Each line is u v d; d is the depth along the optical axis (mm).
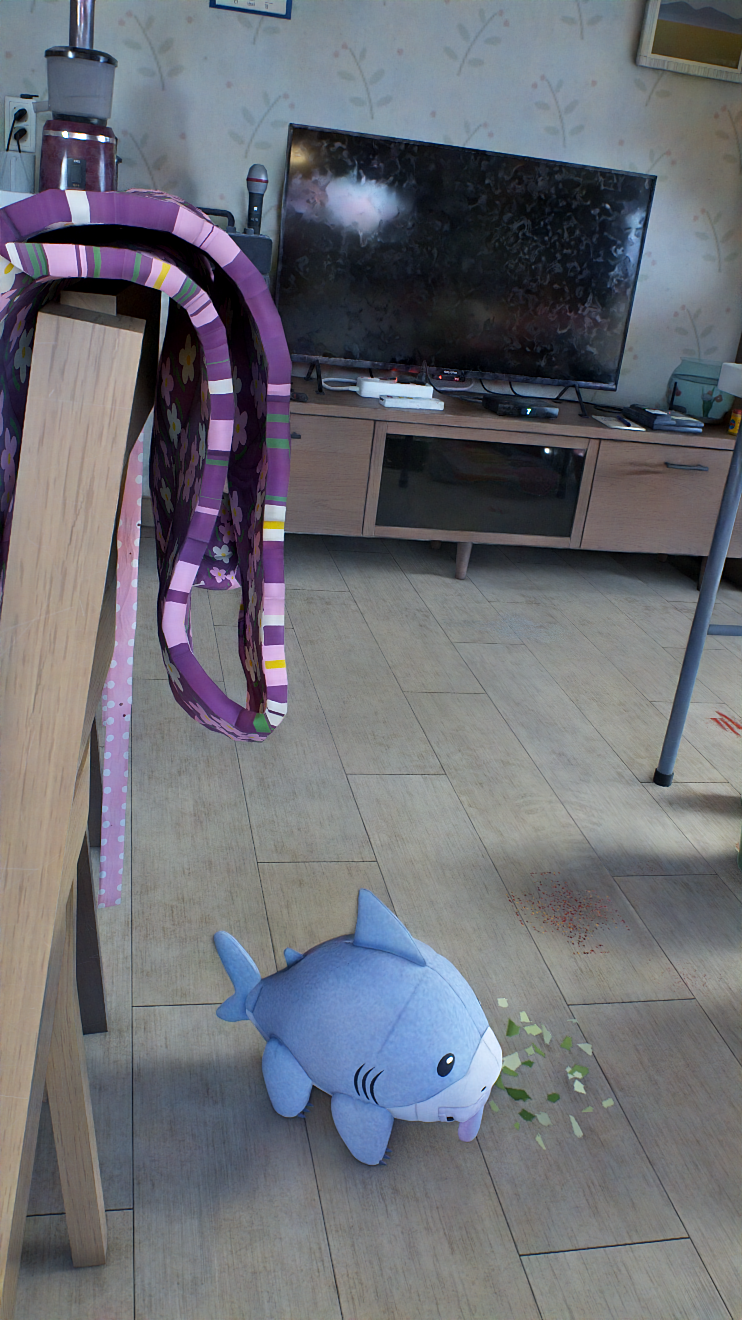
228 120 2746
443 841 1723
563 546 2947
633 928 1563
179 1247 1004
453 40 2773
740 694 2447
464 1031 1075
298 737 1998
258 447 440
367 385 2810
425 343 2892
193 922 1459
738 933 1581
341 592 2772
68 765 346
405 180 2721
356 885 1584
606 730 2184
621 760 2066
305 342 2830
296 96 2755
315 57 2728
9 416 332
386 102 2801
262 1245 1016
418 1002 1061
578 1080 1267
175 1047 1242
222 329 335
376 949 1097
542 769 1993
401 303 2838
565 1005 1389
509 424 2770
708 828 1860
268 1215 1048
